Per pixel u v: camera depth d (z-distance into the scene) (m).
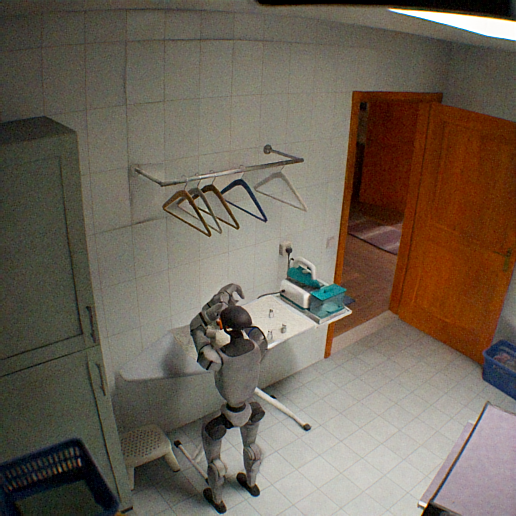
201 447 2.836
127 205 2.318
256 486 2.634
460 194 3.656
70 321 1.787
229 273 2.914
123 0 1.472
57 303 1.724
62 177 1.564
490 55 3.315
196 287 2.789
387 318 4.493
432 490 1.588
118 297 2.470
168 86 2.218
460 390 3.532
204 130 2.442
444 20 1.711
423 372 3.749
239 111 2.535
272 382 3.590
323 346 3.847
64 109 1.935
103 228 2.276
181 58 2.202
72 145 1.545
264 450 2.973
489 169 3.391
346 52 2.863
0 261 1.520
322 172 3.113
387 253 5.839
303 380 3.643
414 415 3.289
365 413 3.315
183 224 2.574
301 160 2.536
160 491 2.607
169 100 2.251
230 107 2.489
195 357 2.404
